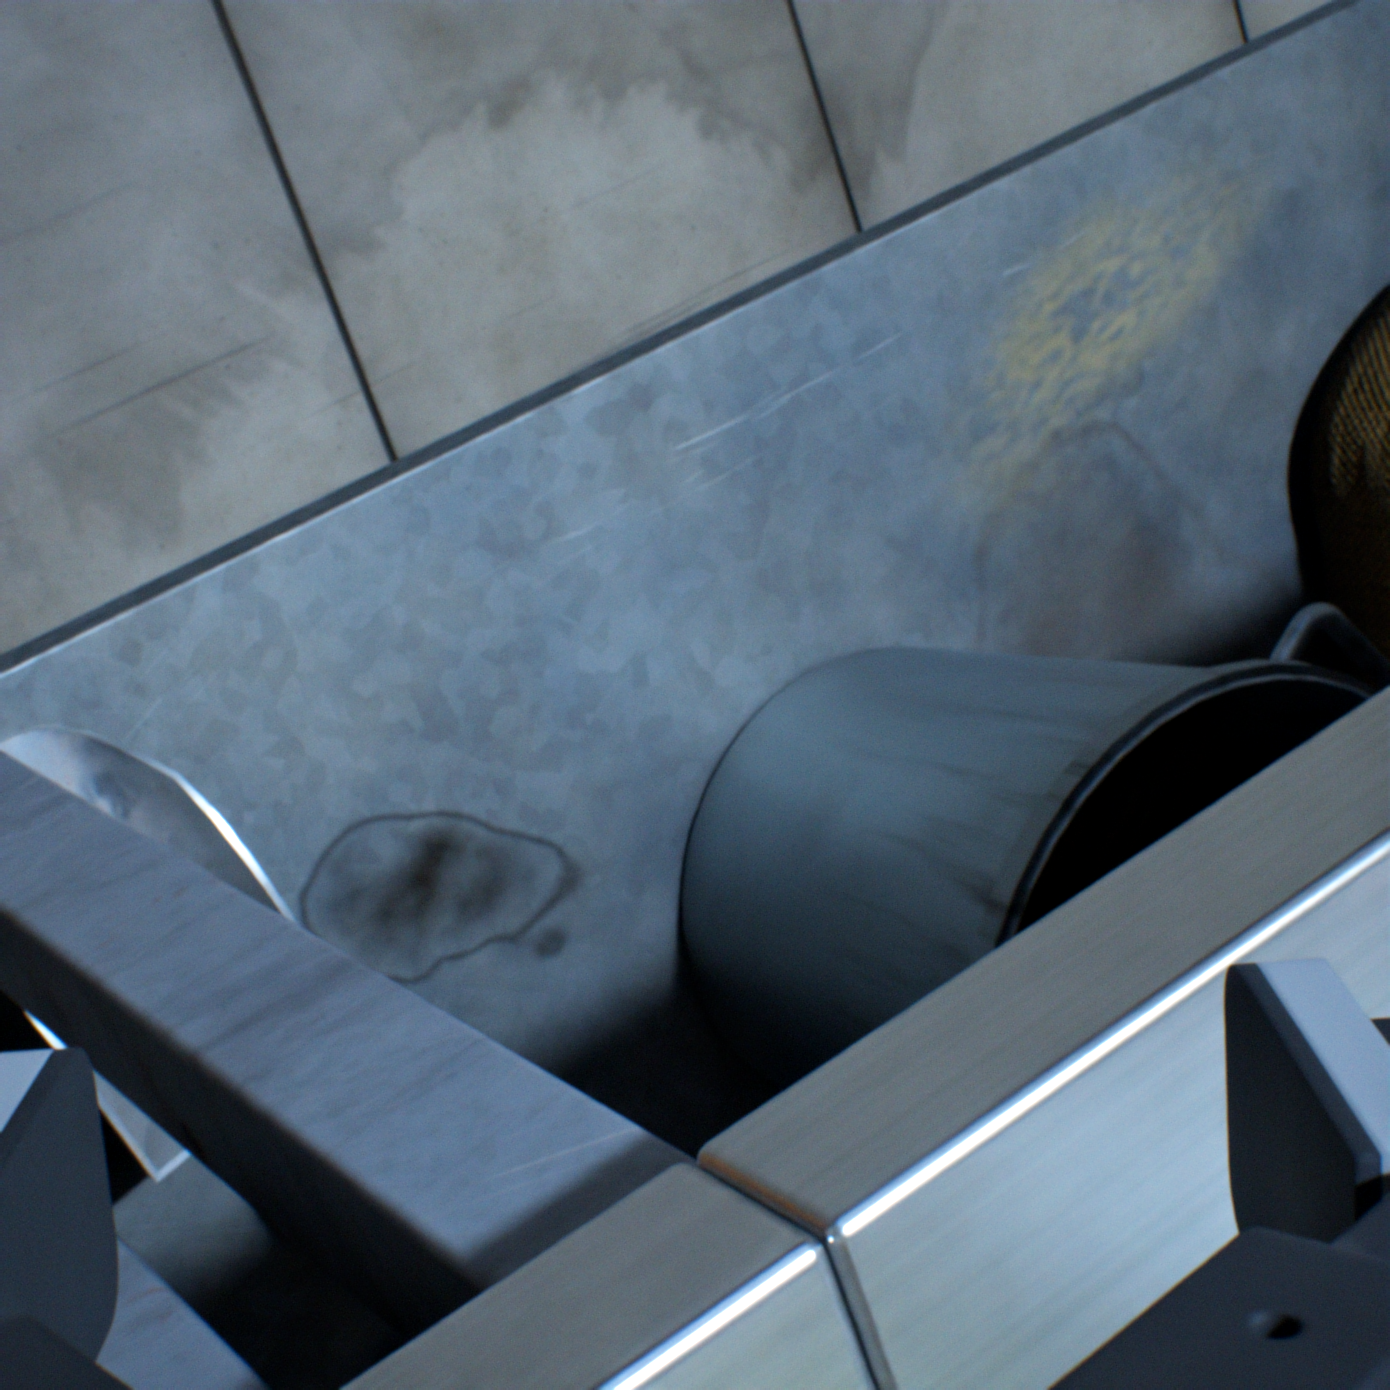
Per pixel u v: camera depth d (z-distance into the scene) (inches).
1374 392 47.88
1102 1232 13.36
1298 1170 6.55
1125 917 14.24
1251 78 48.26
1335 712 38.90
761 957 41.18
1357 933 14.08
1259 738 40.64
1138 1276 13.54
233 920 21.51
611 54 49.77
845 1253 12.47
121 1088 22.46
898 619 45.59
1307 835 14.42
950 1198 12.76
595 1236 13.02
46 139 44.13
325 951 20.31
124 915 22.41
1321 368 50.31
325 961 20.13
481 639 41.14
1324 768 15.09
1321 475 49.18
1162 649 49.09
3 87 43.61
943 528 45.84
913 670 42.37
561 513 41.60
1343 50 49.42
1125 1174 13.39
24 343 44.42
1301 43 48.82
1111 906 14.41
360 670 40.07
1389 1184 5.94
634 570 42.50
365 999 19.26
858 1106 13.34
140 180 45.12
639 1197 13.23
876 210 53.64
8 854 24.87
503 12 48.41
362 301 47.71
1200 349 48.53
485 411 49.40
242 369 46.62
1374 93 50.03
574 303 50.11
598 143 49.89
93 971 21.50
